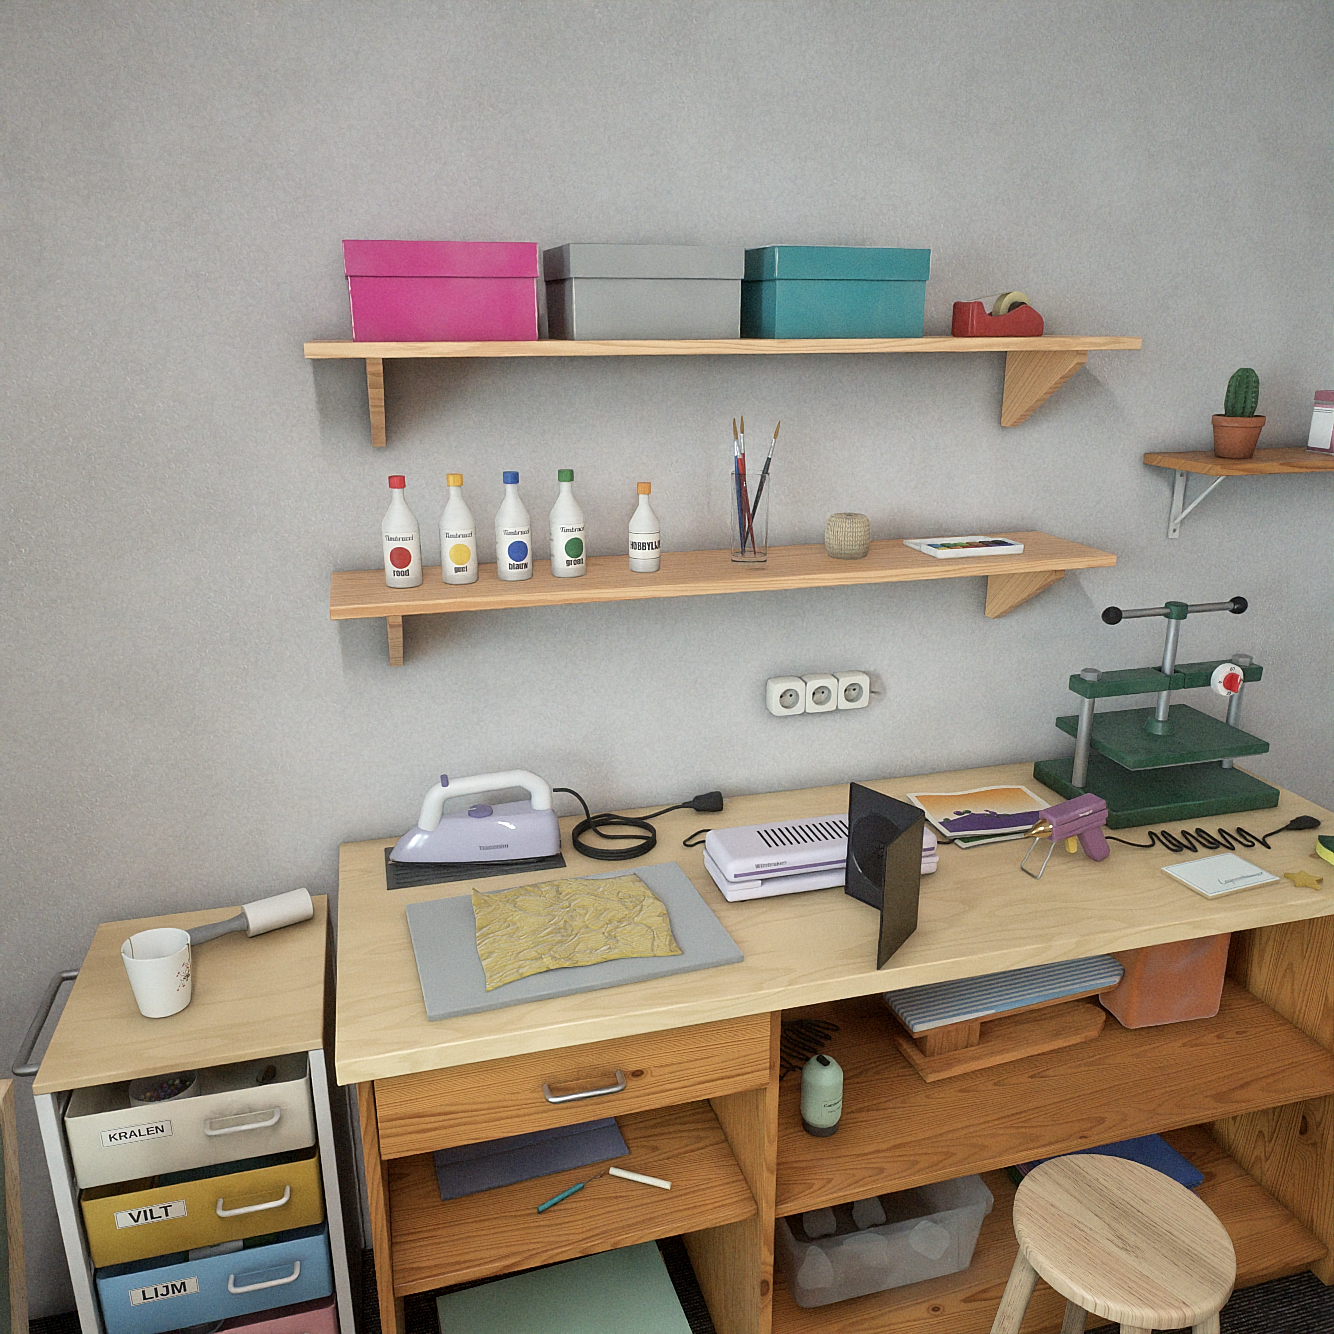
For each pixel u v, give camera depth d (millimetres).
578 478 1860
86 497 1667
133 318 1617
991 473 2066
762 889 1718
